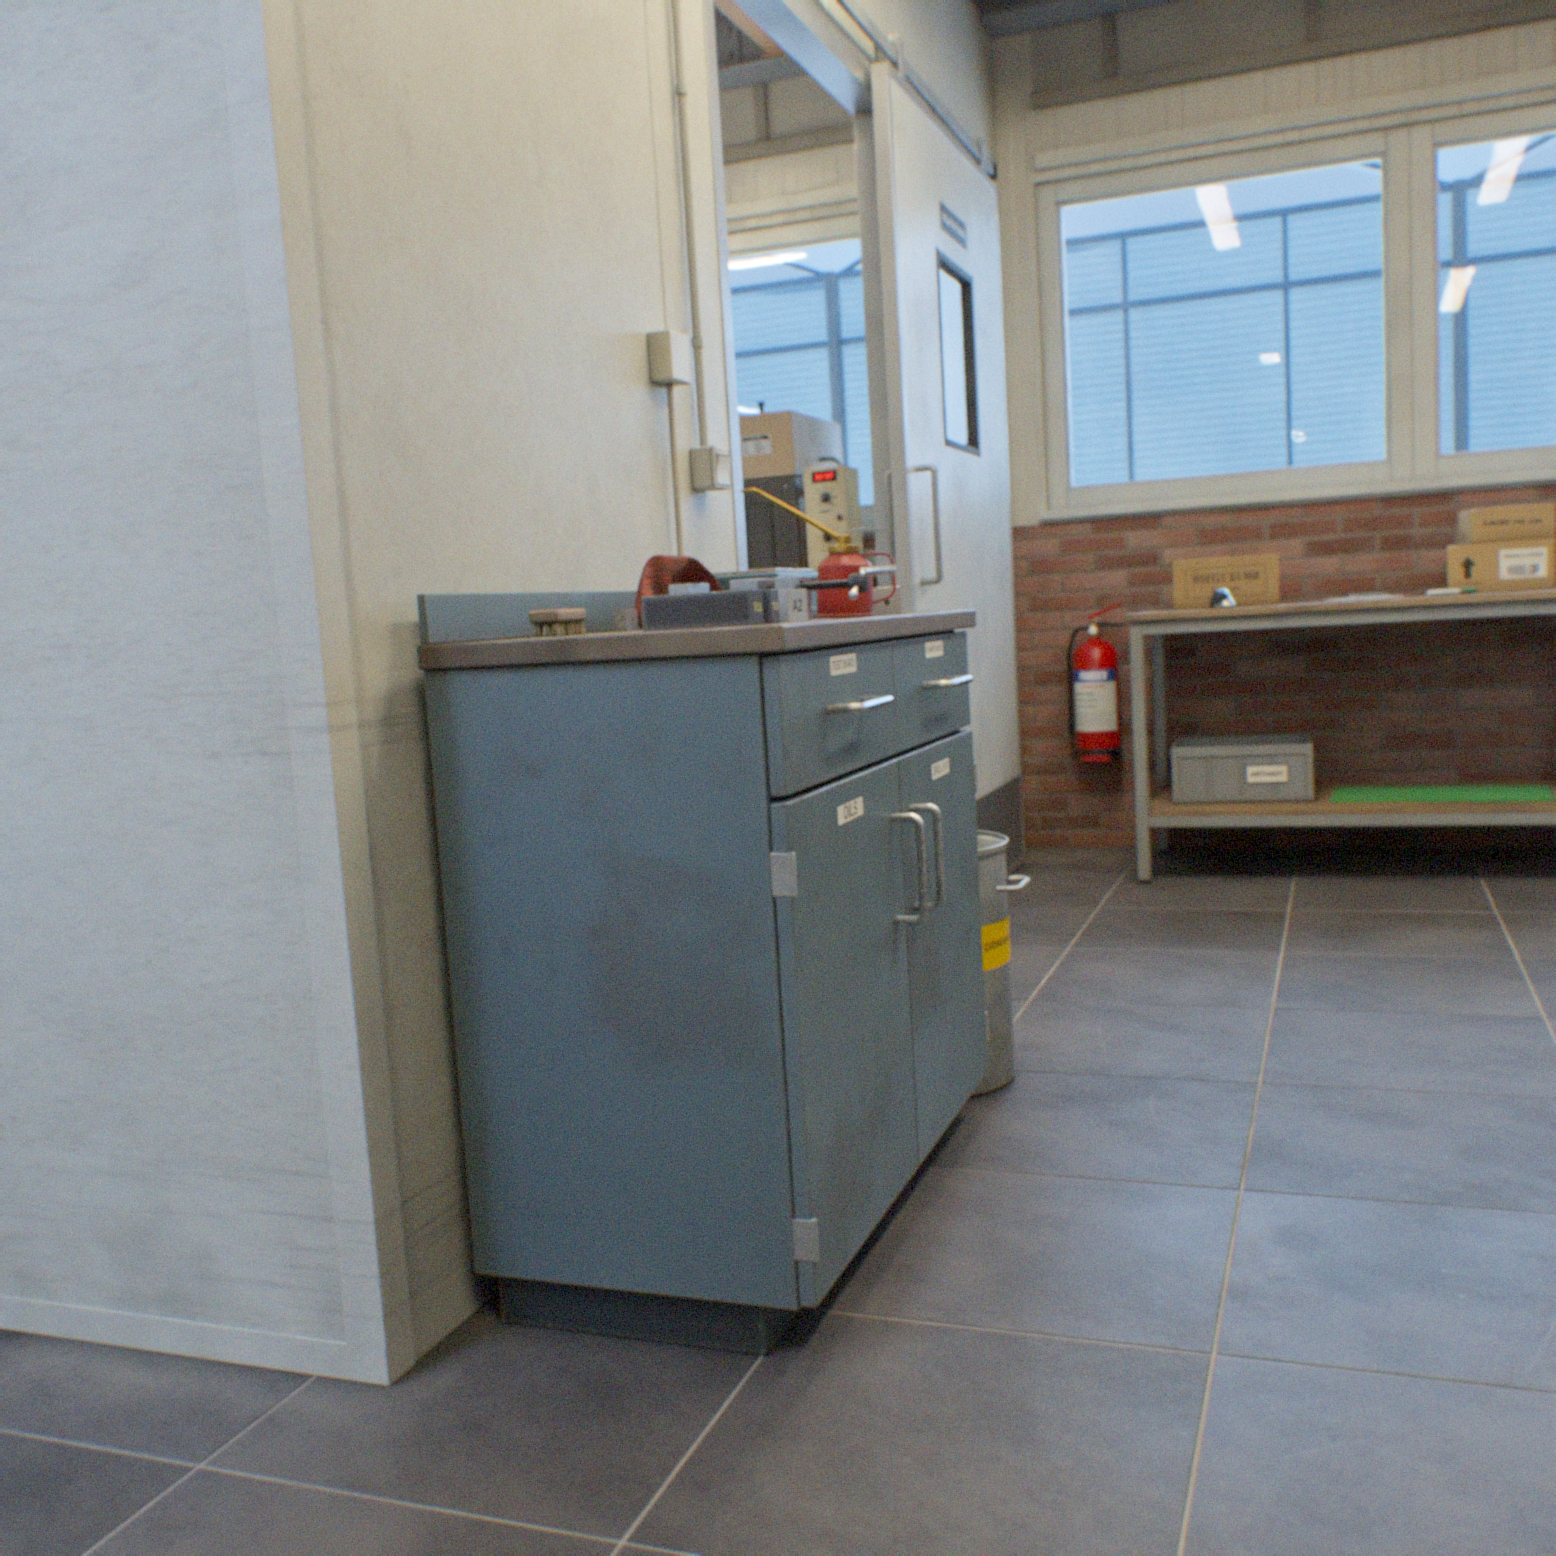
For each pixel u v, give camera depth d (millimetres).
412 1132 1820
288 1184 1781
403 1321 1789
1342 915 3930
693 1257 1772
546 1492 1526
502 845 1794
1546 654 4636
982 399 4506
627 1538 1442
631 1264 1803
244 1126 1794
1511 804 4177
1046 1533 1409
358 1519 1498
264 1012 1762
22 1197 1938
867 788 1941
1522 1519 1386
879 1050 1971
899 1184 2047
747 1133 1727
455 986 1842
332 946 1709
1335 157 4698
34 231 1738
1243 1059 2785
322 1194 1765
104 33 1670
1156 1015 3108
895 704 2068
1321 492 4771
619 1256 1808
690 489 2628
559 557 2185
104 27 1669
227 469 1685
